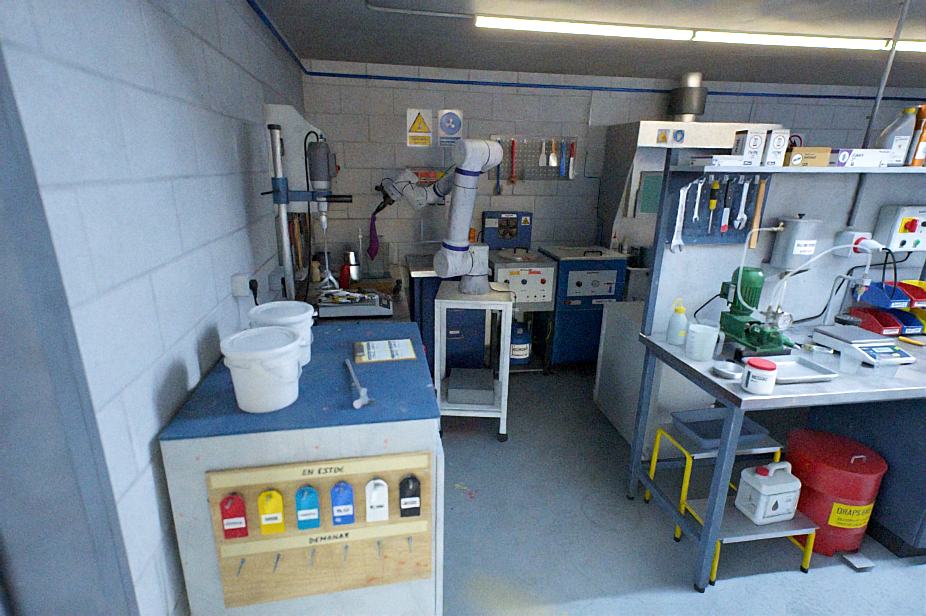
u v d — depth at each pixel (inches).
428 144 147.67
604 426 121.13
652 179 159.37
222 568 45.27
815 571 79.74
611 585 75.66
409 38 109.90
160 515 42.59
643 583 76.20
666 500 82.93
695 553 82.37
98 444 32.97
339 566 47.67
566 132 154.49
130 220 39.00
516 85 145.50
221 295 60.15
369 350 59.30
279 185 70.79
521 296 139.94
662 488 98.47
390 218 152.59
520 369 148.09
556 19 93.10
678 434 85.40
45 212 28.62
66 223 31.18
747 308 78.89
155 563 41.83
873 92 169.84
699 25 96.93
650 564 79.81
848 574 79.46
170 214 46.41
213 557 45.21
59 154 30.84
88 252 33.37
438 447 47.76
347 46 119.02
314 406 45.97
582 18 92.85
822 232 86.40
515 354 150.33
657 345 81.02
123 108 38.76
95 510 32.51
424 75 141.86
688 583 76.50
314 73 134.76
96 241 34.30
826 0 82.95
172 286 46.21
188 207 50.84
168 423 44.51
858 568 80.72
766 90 162.54
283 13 94.08
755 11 88.39
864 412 87.14
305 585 47.60
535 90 148.85
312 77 136.86
